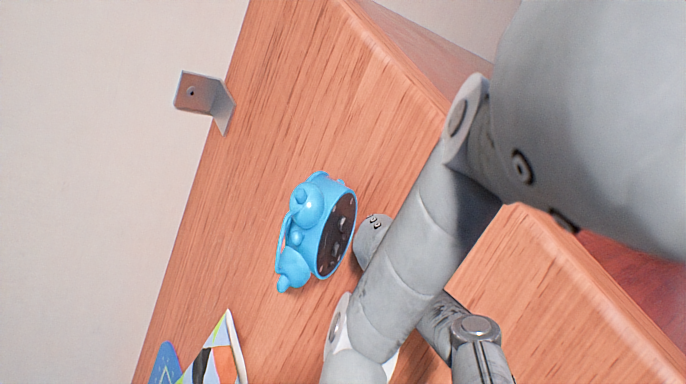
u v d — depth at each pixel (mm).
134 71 319
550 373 179
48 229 343
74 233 358
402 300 87
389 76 239
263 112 320
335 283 266
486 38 561
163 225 409
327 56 274
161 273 439
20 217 325
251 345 327
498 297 195
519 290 188
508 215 192
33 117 295
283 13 306
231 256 348
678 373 153
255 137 327
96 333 429
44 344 399
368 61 250
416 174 226
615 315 164
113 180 354
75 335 415
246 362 331
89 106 313
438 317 141
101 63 302
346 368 96
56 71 289
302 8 291
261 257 320
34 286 362
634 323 163
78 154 326
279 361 303
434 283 83
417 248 81
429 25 483
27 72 279
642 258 298
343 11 266
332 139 270
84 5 278
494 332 125
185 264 402
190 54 337
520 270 188
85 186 343
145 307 450
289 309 297
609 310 165
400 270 84
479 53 569
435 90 241
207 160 376
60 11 273
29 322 377
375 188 245
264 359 316
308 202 213
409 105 230
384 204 241
